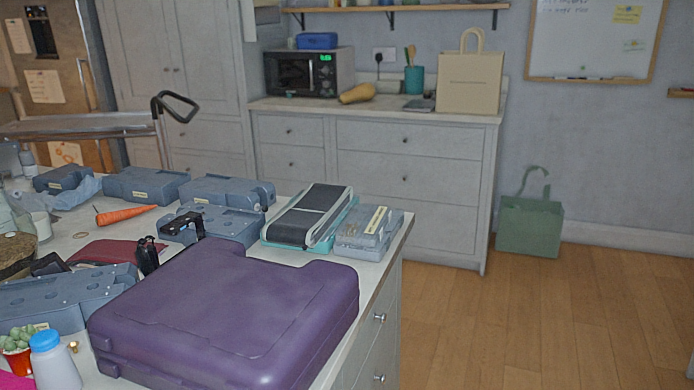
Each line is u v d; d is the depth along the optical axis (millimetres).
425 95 2694
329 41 2756
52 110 3182
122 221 1321
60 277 952
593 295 2462
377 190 2687
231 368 641
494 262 2787
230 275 847
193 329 711
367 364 1114
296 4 2930
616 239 2876
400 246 1180
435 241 2679
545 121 2784
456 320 2307
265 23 2678
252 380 624
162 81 2912
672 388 1881
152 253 987
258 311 747
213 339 689
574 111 2709
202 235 1111
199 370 658
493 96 2287
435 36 2821
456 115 2331
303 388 700
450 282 2609
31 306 863
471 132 2378
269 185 1380
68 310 861
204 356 662
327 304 766
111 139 3127
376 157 2612
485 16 2686
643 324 2240
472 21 2720
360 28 2959
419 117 2398
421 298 2481
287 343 679
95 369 792
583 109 2689
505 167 2967
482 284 2582
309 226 1072
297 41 2808
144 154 3179
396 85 2834
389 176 2628
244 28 2607
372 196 2712
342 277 833
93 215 1363
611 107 2636
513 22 2648
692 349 2078
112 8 2830
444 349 2123
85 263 1085
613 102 2623
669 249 2791
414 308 2404
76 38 2880
